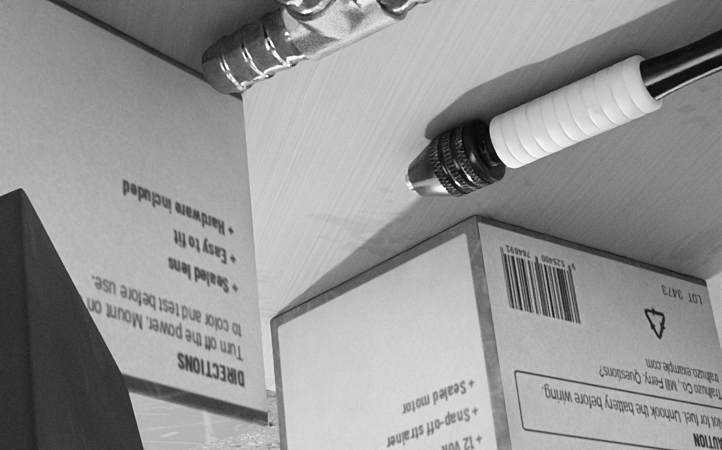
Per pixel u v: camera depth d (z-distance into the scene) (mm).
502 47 330
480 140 358
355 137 370
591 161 394
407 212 419
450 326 422
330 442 459
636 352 449
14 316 73
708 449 454
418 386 429
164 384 283
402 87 346
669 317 470
